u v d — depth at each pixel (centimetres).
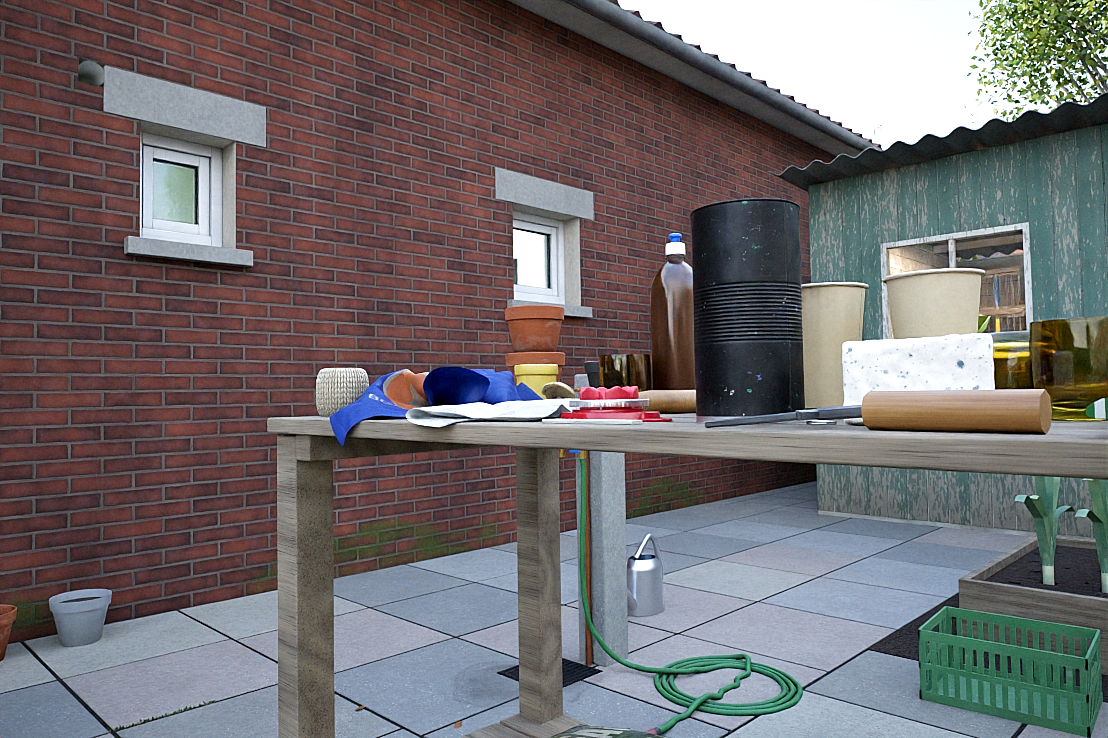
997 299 704.4
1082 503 429.9
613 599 249.8
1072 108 418.6
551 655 143.5
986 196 466.9
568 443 70.0
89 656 263.7
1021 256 727.0
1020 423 47.1
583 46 518.2
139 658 261.1
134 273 313.9
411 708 216.3
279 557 112.0
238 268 344.7
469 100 444.9
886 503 506.5
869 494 515.0
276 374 355.6
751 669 240.3
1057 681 195.3
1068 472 42.8
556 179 494.4
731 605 314.7
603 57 532.8
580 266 507.6
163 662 256.8
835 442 52.3
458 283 434.0
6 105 284.5
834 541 442.5
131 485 310.1
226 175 352.5
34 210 289.7
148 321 317.0
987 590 255.2
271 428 112.2
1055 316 440.3
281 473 111.9
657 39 518.7
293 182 365.1
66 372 295.3
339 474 376.6
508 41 468.8
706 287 70.2
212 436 333.8
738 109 658.9
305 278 367.7
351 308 384.8
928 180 490.8
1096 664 205.1
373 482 390.0
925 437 48.3
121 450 308.0
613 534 251.0
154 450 316.8
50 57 295.2
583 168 513.5
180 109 328.7
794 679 229.8
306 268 368.3
